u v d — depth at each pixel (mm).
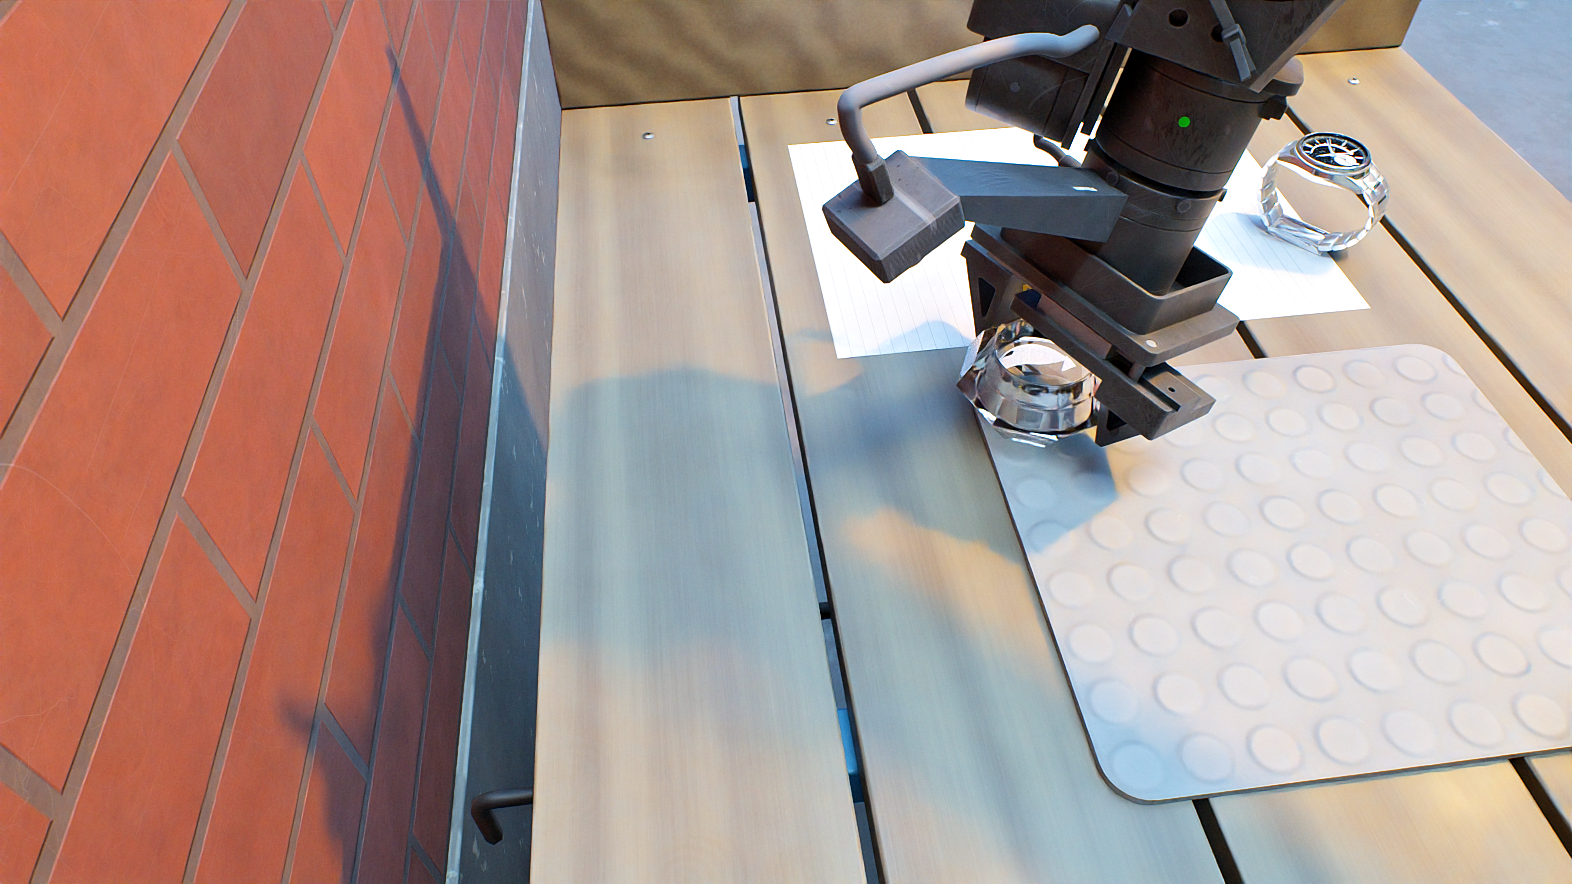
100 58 348
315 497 499
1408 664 420
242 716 402
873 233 353
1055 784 392
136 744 329
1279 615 436
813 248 617
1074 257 440
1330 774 389
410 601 634
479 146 1002
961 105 726
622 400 533
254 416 440
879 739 405
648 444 512
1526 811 382
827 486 492
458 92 929
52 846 285
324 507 509
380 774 550
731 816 385
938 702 415
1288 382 530
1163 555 458
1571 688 411
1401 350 545
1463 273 594
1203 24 352
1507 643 426
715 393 535
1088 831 379
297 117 525
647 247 620
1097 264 432
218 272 420
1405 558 455
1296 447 500
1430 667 418
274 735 428
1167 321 436
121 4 365
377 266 635
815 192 656
